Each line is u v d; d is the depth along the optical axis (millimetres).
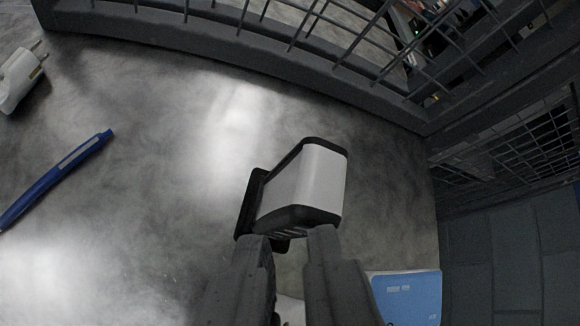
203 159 173
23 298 80
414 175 263
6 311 69
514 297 476
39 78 128
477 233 711
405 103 257
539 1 90
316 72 217
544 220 457
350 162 227
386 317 151
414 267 212
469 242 735
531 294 421
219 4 198
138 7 163
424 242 231
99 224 126
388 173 244
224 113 194
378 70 257
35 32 140
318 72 217
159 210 147
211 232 156
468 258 716
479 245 687
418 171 269
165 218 147
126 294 117
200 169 169
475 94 202
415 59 698
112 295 113
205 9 189
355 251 193
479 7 739
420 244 227
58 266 102
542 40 116
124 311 112
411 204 242
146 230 138
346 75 228
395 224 222
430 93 261
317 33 296
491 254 627
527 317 400
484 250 659
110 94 159
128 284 120
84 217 123
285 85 233
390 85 262
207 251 150
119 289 116
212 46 193
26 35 134
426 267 219
